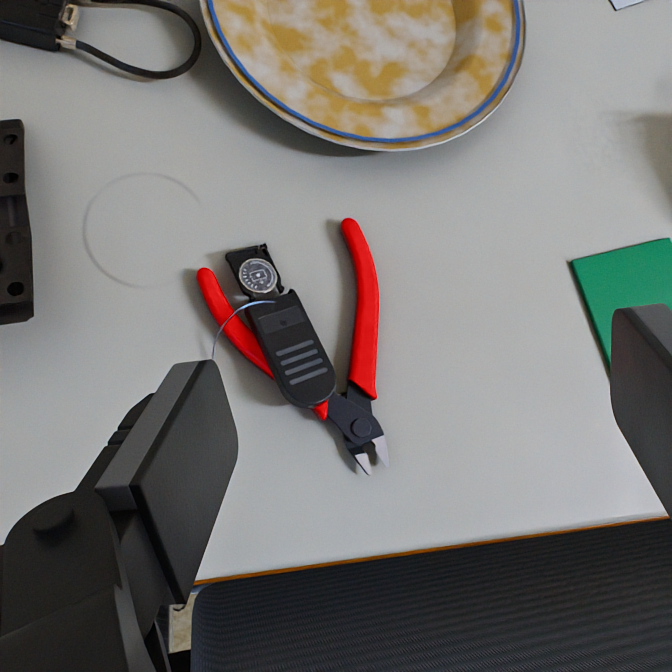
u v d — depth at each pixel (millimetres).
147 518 82
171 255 311
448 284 335
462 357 327
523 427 324
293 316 303
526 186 359
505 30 361
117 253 306
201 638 338
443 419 317
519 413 326
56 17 314
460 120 341
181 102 331
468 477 312
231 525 286
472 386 324
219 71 340
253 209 325
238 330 299
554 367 335
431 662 276
